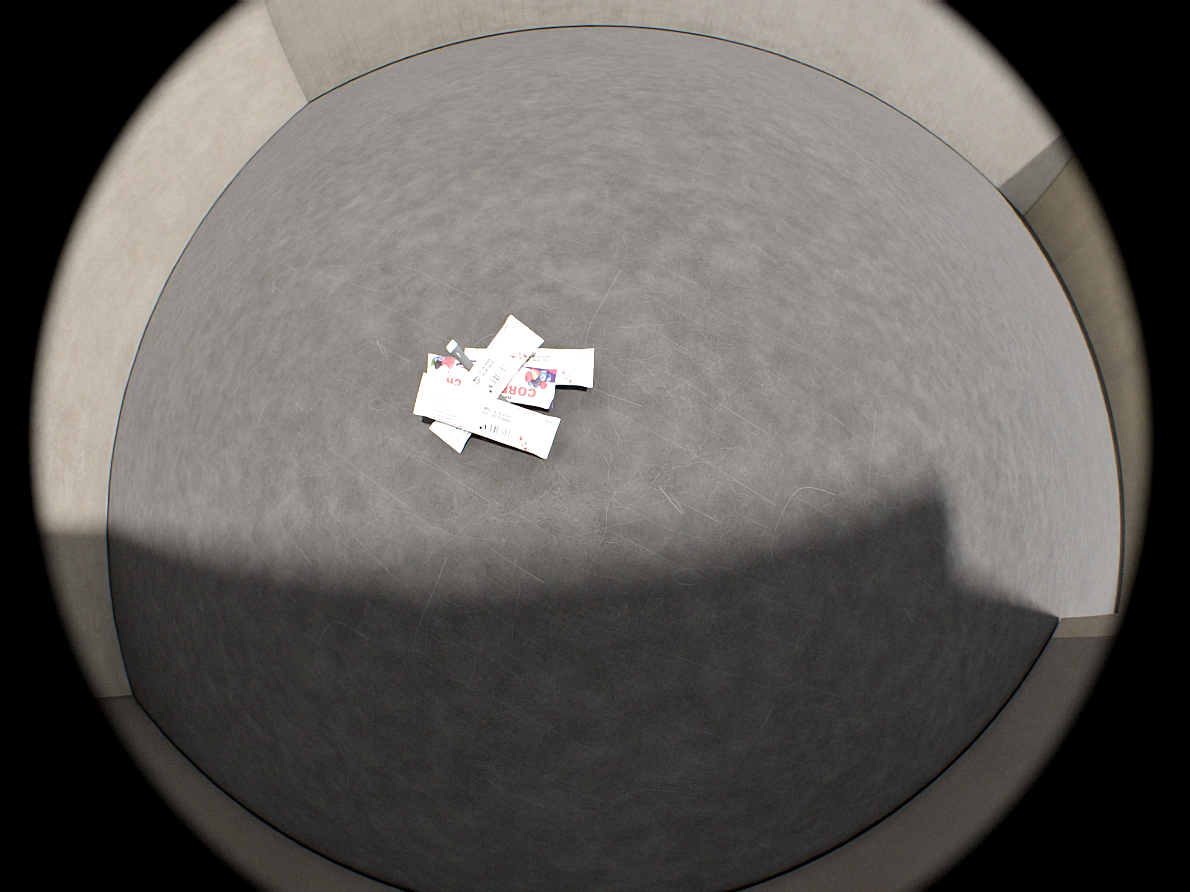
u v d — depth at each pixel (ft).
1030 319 1.736
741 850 0.712
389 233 1.602
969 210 2.328
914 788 0.646
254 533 1.134
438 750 0.921
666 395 1.312
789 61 3.811
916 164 2.458
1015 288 1.873
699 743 0.946
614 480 1.227
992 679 0.792
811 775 0.840
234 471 1.215
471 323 1.403
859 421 1.290
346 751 0.865
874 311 1.472
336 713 0.926
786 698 0.982
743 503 1.202
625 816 0.838
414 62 3.342
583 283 1.455
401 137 2.028
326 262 1.571
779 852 0.668
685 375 1.335
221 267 1.731
